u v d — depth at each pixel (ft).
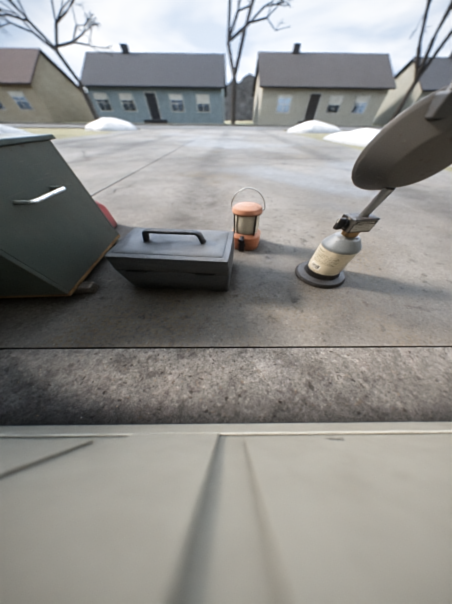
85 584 0.164
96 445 0.614
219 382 1.134
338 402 1.059
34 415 1.001
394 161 0.867
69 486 0.332
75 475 0.375
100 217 1.961
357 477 0.362
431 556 0.191
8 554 0.195
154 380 1.139
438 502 0.281
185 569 0.188
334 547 0.203
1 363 1.210
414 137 0.779
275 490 0.317
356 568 0.179
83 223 1.717
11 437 0.716
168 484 0.336
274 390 1.103
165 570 0.176
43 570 0.177
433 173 0.952
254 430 0.765
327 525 0.235
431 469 0.395
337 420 0.995
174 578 0.170
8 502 0.286
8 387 1.103
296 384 1.129
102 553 0.195
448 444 0.568
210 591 0.168
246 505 0.291
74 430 0.789
